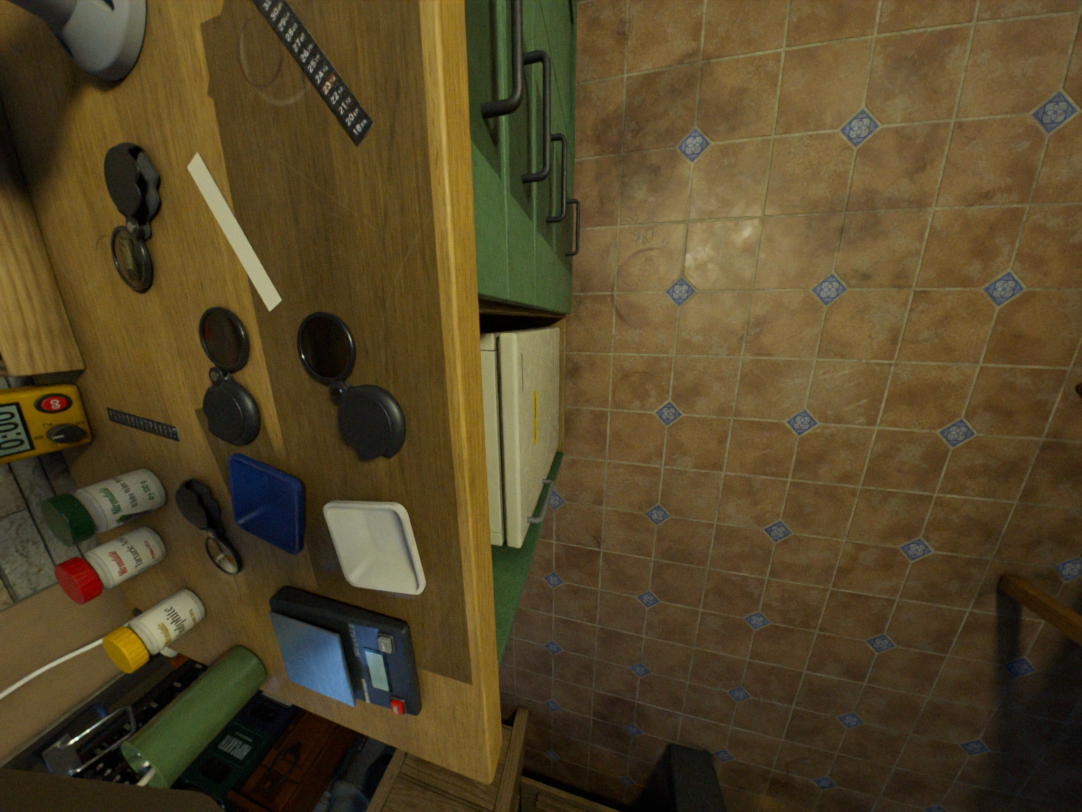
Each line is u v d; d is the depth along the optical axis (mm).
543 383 697
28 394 281
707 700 1279
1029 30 629
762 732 1249
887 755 1131
